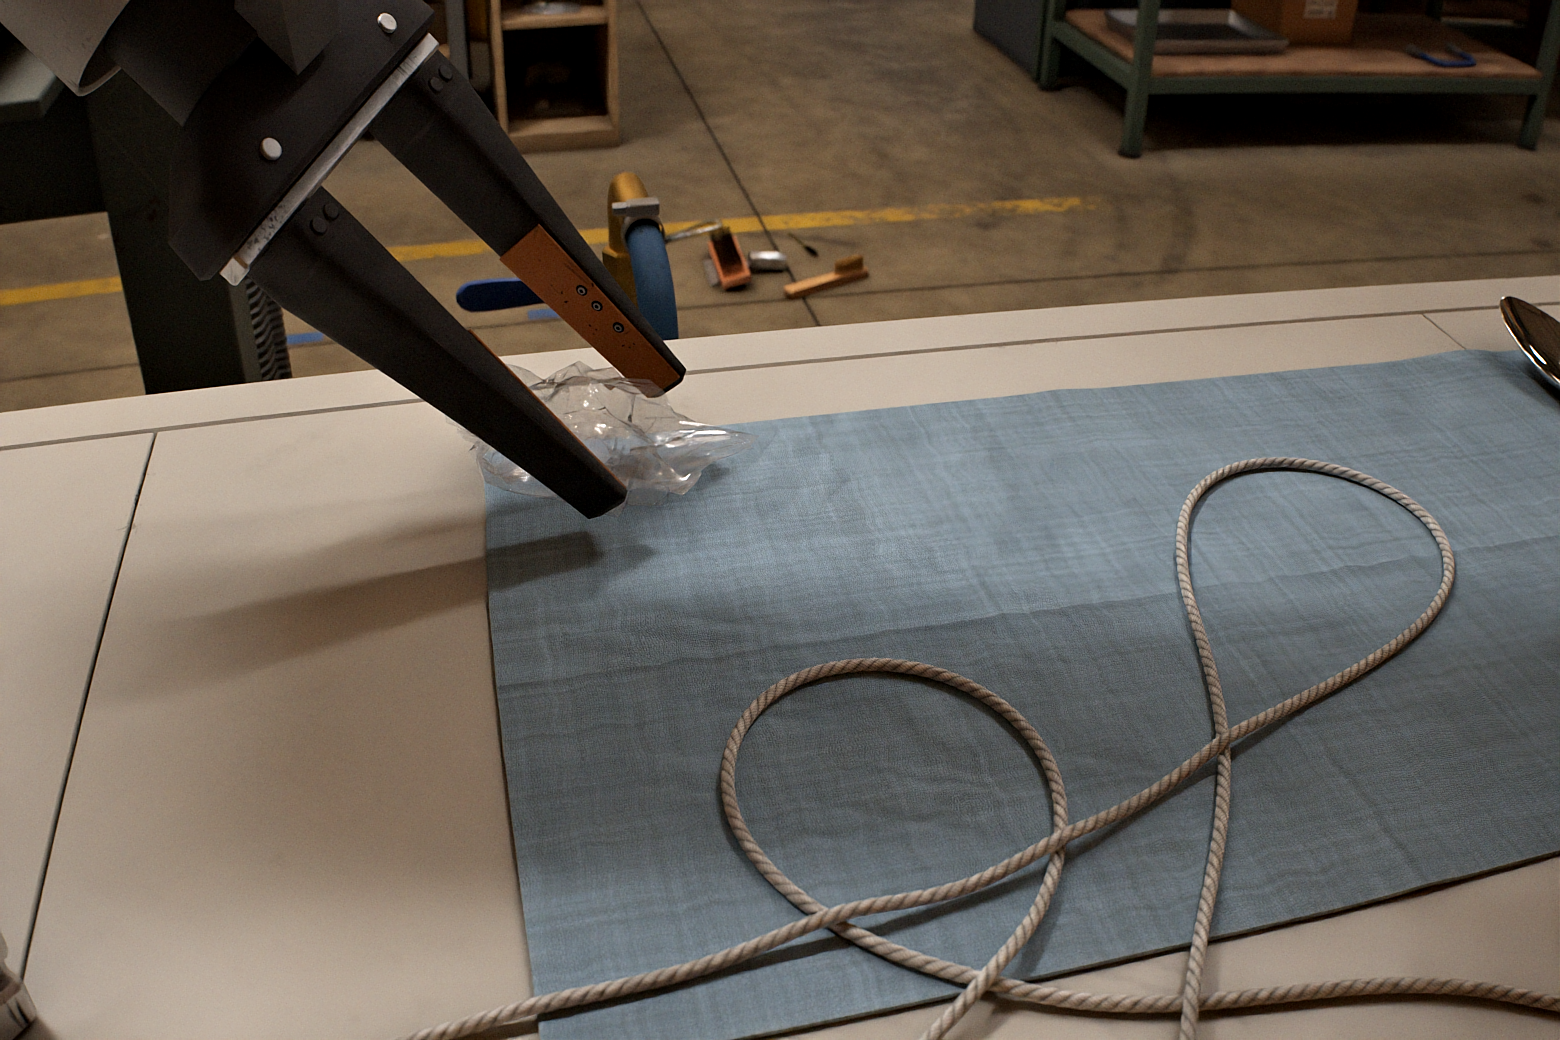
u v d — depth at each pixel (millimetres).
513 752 330
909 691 351
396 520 411
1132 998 272
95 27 314
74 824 307
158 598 377
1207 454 450
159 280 862
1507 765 331
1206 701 350
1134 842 310
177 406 464
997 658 362
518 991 276
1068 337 519
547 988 275
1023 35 4089
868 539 405
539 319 2659
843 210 3141
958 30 4466
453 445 446
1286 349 517
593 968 279
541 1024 267
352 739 334
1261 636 371
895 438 452
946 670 353
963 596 384
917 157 3445
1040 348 511
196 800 315
